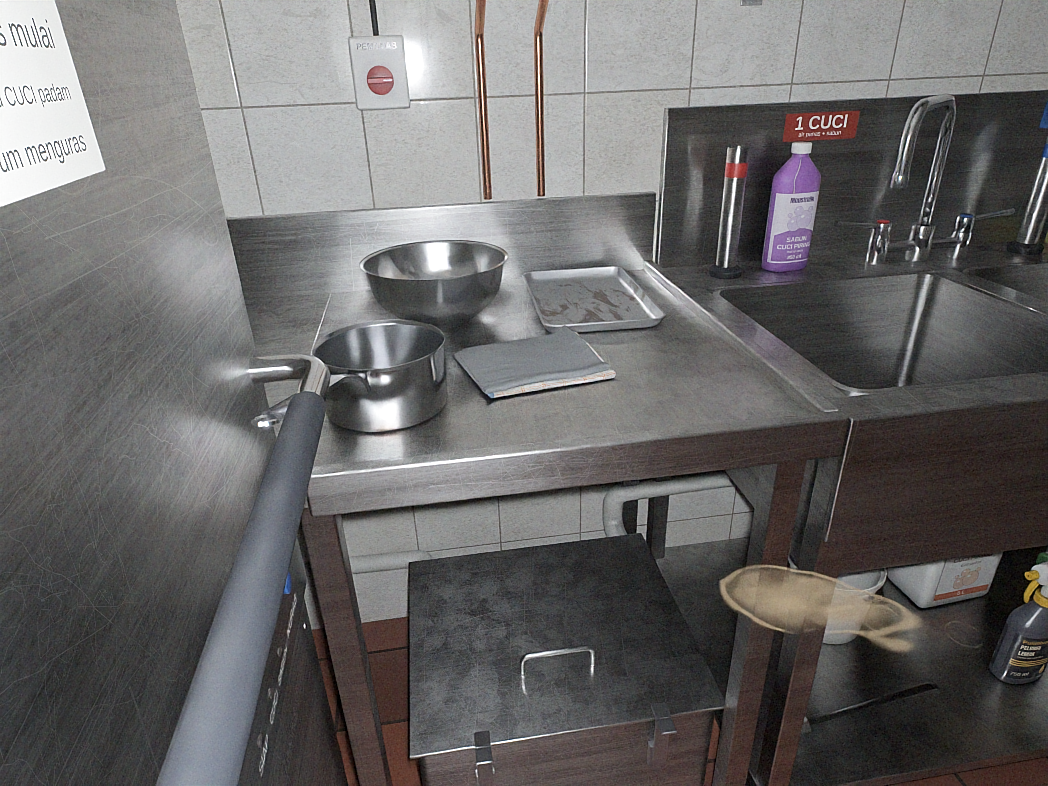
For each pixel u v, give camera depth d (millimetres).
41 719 274
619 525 1536
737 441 737
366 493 695
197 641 442
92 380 341
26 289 292
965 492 839
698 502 1673
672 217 1313
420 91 1167
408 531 1578
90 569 322
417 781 1306
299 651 761
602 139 1249
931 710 1235
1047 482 853
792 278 1265
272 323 1135
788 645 974
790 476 811
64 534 303
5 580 261
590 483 732
